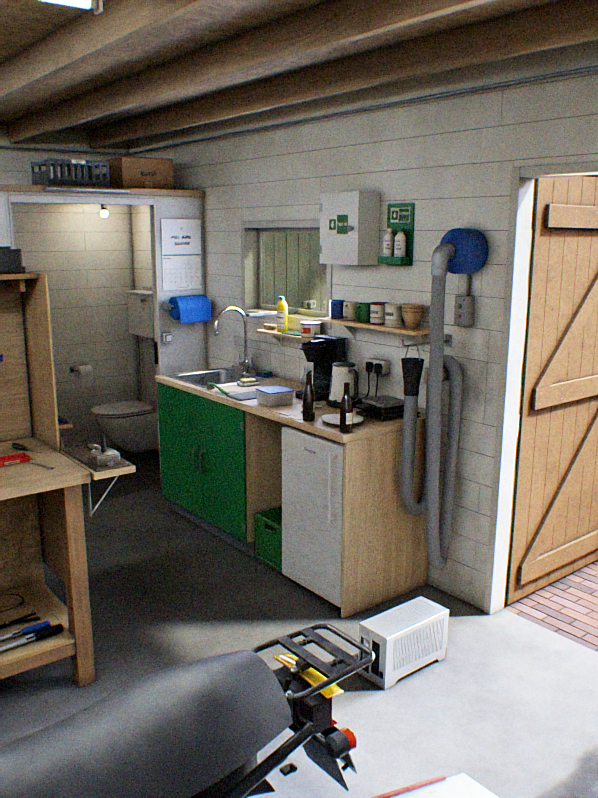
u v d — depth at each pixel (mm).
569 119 2881
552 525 3712
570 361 3581
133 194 4746
